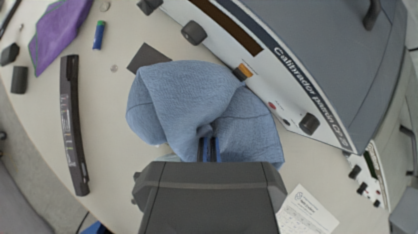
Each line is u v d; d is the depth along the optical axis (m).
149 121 0.198
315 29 0.086
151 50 0.222
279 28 0.086
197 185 0.109
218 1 0.101
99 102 0.235
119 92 0.234
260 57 0.128
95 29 0.221
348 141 0.102
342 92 0.091
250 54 0.137
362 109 0.092
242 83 0.212
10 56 0.191
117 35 0.224
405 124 0.137
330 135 0.124
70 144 0.220
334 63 0.088
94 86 0.232
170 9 0.184
